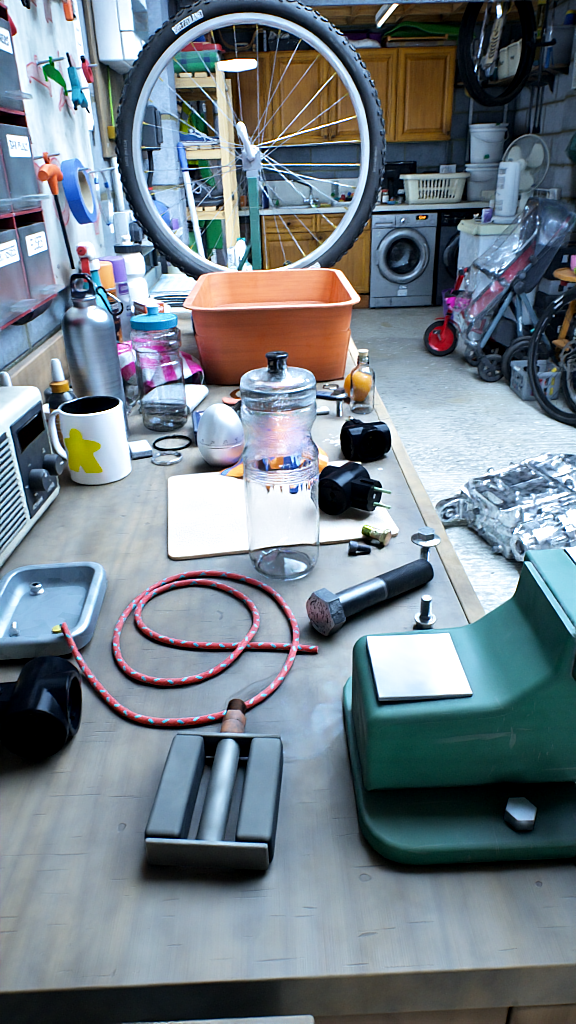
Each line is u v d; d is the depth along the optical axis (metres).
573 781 0.431
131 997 0.351
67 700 0.478
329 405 1.168
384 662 0.438
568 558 0.447
